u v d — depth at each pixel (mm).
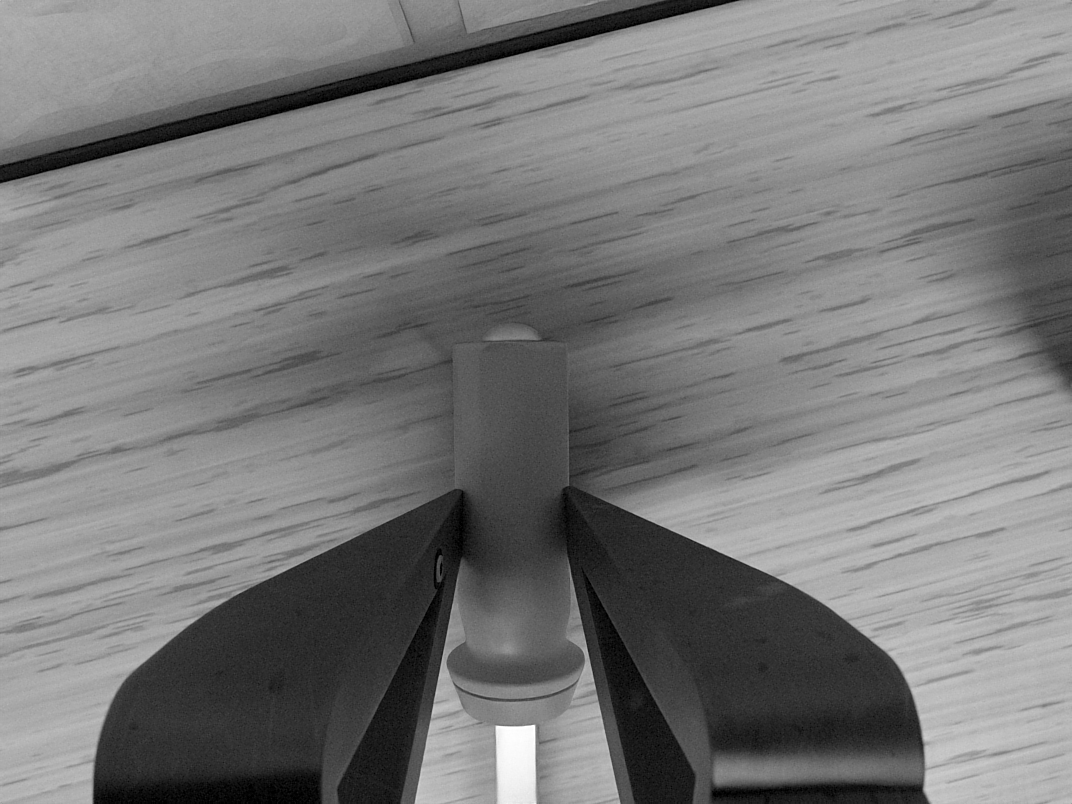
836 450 163
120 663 162
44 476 160
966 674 165
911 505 163
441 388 161
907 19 159
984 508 164
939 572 164
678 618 84
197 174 158
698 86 159
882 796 69
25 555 160
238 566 161
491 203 159
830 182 160
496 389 137
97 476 160
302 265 159
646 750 105
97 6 119
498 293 160
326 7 136
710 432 162
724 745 68
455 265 160
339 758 71
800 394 162
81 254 158
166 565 161
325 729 67
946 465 163
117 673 162
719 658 75
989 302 162
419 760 110
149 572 161
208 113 170
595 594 124
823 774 69
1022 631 165
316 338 160
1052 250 162
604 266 160
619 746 107
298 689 70
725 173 160
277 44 144
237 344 159
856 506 163
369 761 103
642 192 160
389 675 90
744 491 163
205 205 158
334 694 70
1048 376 163
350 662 75
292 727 67
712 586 92
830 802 68
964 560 164
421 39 160
